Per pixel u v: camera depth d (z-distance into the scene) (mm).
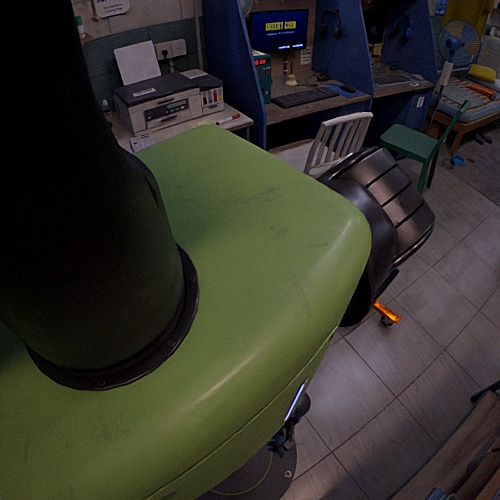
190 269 131
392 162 245
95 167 57
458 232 1970
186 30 1485
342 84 1874
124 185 67
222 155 192
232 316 117
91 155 55
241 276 130
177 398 97
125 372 100
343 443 1161
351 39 1655
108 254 70
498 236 1937
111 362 94
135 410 93
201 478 152
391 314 1467
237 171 180
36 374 99
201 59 1644
